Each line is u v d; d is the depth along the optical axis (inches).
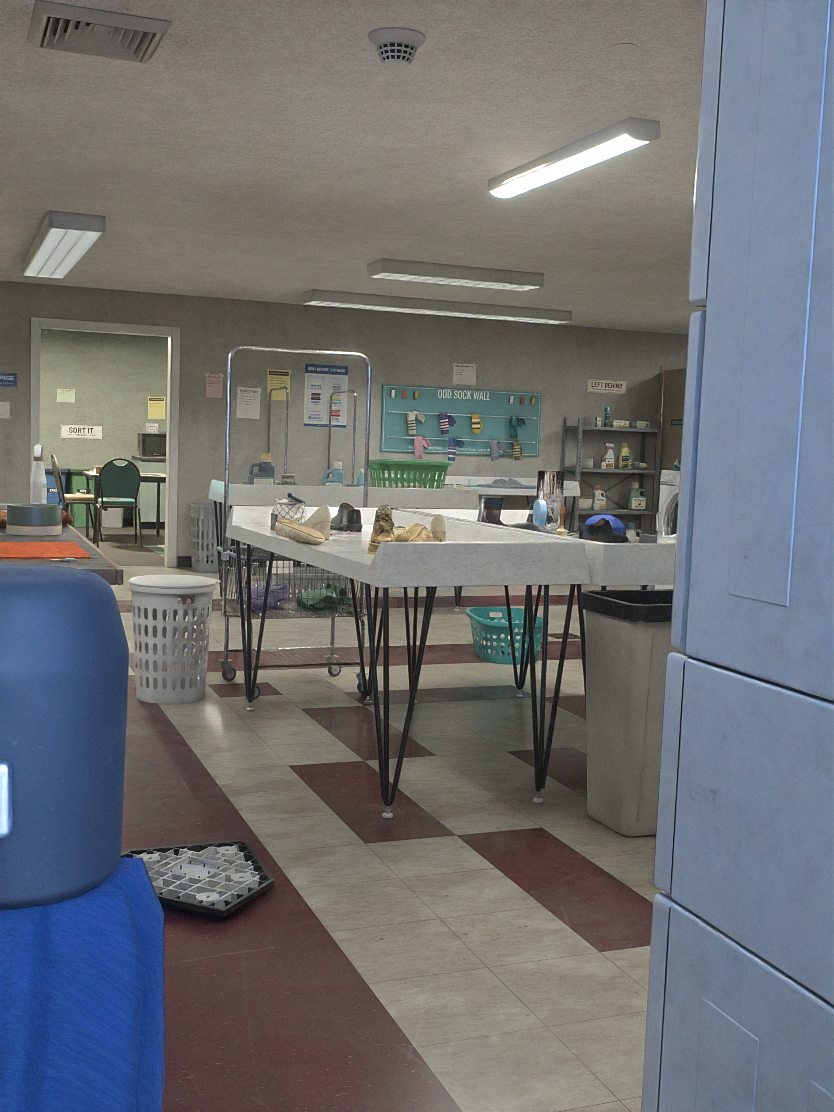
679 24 135.99
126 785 167.45
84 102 178.18
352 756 187.06
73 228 270.81
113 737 8.84
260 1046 97.64
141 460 588.19
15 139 203.05
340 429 452.66
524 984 110.59
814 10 34.30
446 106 172.82
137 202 255.22
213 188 237.42
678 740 40.78
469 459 472.96
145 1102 9.31
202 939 117.72
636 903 131.25
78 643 8.48
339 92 167.85
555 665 270.58
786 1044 35.58
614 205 239.13
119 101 176.88
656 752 152.71
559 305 414.39
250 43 148.26
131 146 204.78
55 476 520.47
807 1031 34.71
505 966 114.23
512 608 290.06
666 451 497.09
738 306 37.68
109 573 112.65
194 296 428.03
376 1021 102.53
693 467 40.28
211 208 258.78
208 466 436.20
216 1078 92.58
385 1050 97.75
